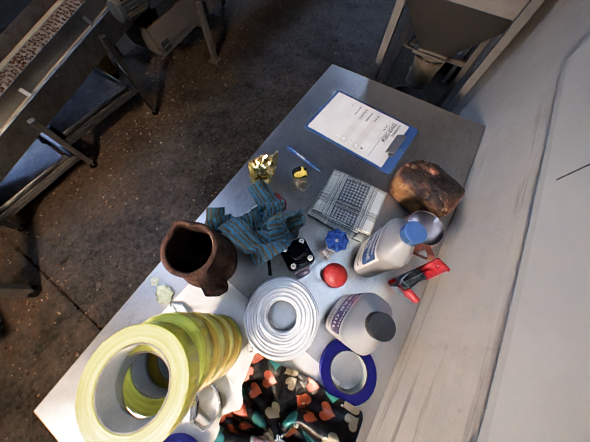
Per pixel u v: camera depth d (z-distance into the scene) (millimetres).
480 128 738
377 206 597
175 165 1757
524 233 354
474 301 374
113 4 1321
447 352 367
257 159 618
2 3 2767
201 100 2040
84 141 1858
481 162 635
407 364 445
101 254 1478
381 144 706
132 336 236
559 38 594
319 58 2274
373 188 620
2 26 2557
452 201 539
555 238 282
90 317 1326
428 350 412
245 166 679
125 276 1421
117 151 1814
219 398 440
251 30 2473
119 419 220
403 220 408
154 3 1492
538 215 327
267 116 1959
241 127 1910
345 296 493
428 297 510
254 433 424
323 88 814
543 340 232
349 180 637
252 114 1969
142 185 1686
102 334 500
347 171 671
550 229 296
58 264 1451
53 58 1306
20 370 1217
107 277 1419
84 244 1505
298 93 2072
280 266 561
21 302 1358
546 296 254
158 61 2266
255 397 452
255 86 2111
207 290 379
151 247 1496
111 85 1726
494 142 626
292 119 754
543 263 279
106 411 218
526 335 251
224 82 2135
